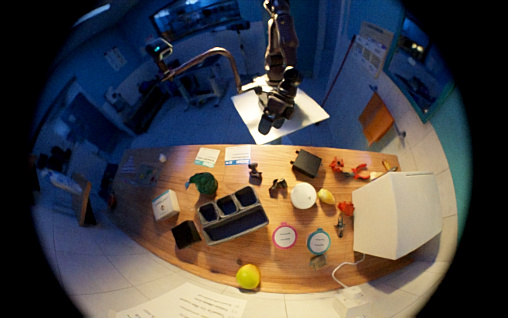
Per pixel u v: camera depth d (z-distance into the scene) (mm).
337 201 446
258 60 2180
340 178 481
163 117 2439
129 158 789
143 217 555
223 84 2507
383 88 483
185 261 433
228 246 449
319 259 346
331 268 338
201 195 558
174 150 705
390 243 169
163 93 2697
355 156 505
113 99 1460
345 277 302
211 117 2073
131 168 733
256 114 766
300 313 178
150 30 1252
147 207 577
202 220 438
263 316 180
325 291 267
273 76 563
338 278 309
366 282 226
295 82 291
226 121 1964
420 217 139
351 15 407
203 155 646
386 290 126
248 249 434
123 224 553
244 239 453
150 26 1163
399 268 185
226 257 430
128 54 1474
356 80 786
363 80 685
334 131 1459
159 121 2411
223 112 2072
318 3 751
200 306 188
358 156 502
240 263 402
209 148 659
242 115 782
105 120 2218
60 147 579
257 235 452
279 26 226
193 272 364
